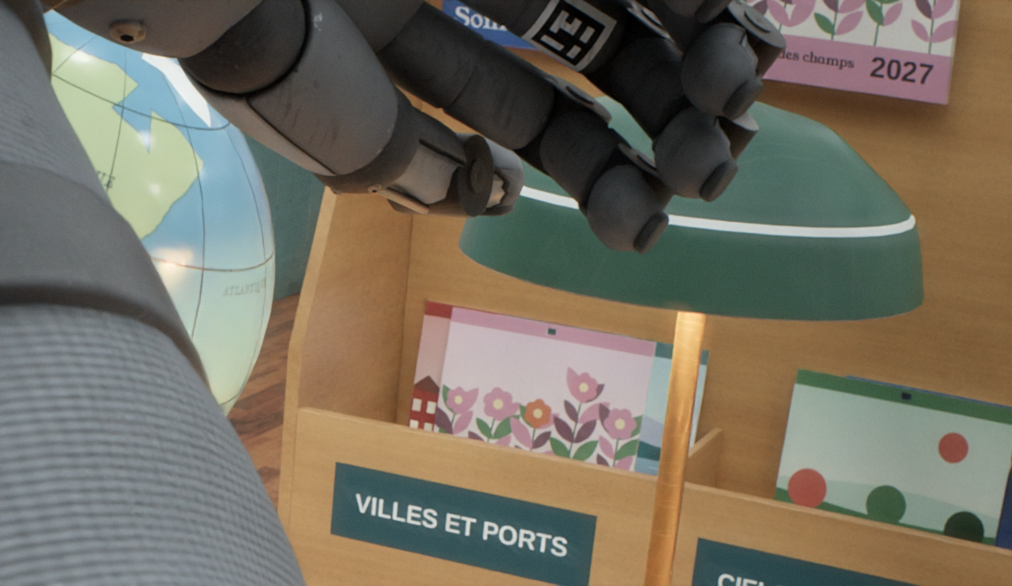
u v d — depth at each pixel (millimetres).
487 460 2499
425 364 2851
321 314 2614
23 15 200
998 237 2433
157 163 836
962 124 2415
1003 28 2355
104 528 153
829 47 2426
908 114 2445
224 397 903
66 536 151
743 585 2380
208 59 324
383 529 2597
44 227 167
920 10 2358
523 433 2782
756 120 736
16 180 169
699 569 2402
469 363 2809
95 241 171
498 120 381
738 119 356
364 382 2791
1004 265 2439
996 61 2371
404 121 361
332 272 2617
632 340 2697
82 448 157
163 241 835
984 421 2489
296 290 6408
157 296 177
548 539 2488
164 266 836
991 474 2492
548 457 2461
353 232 2650
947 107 2418
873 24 2391
